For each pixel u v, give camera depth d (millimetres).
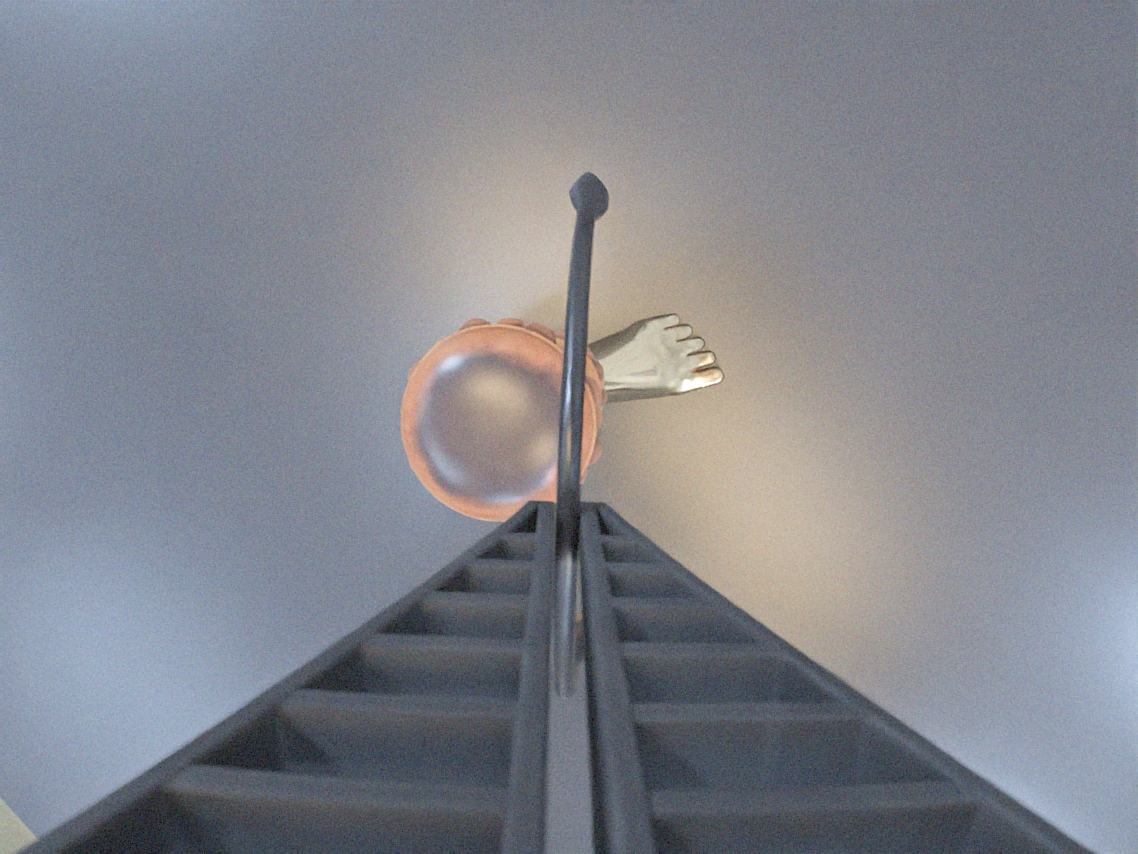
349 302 325
